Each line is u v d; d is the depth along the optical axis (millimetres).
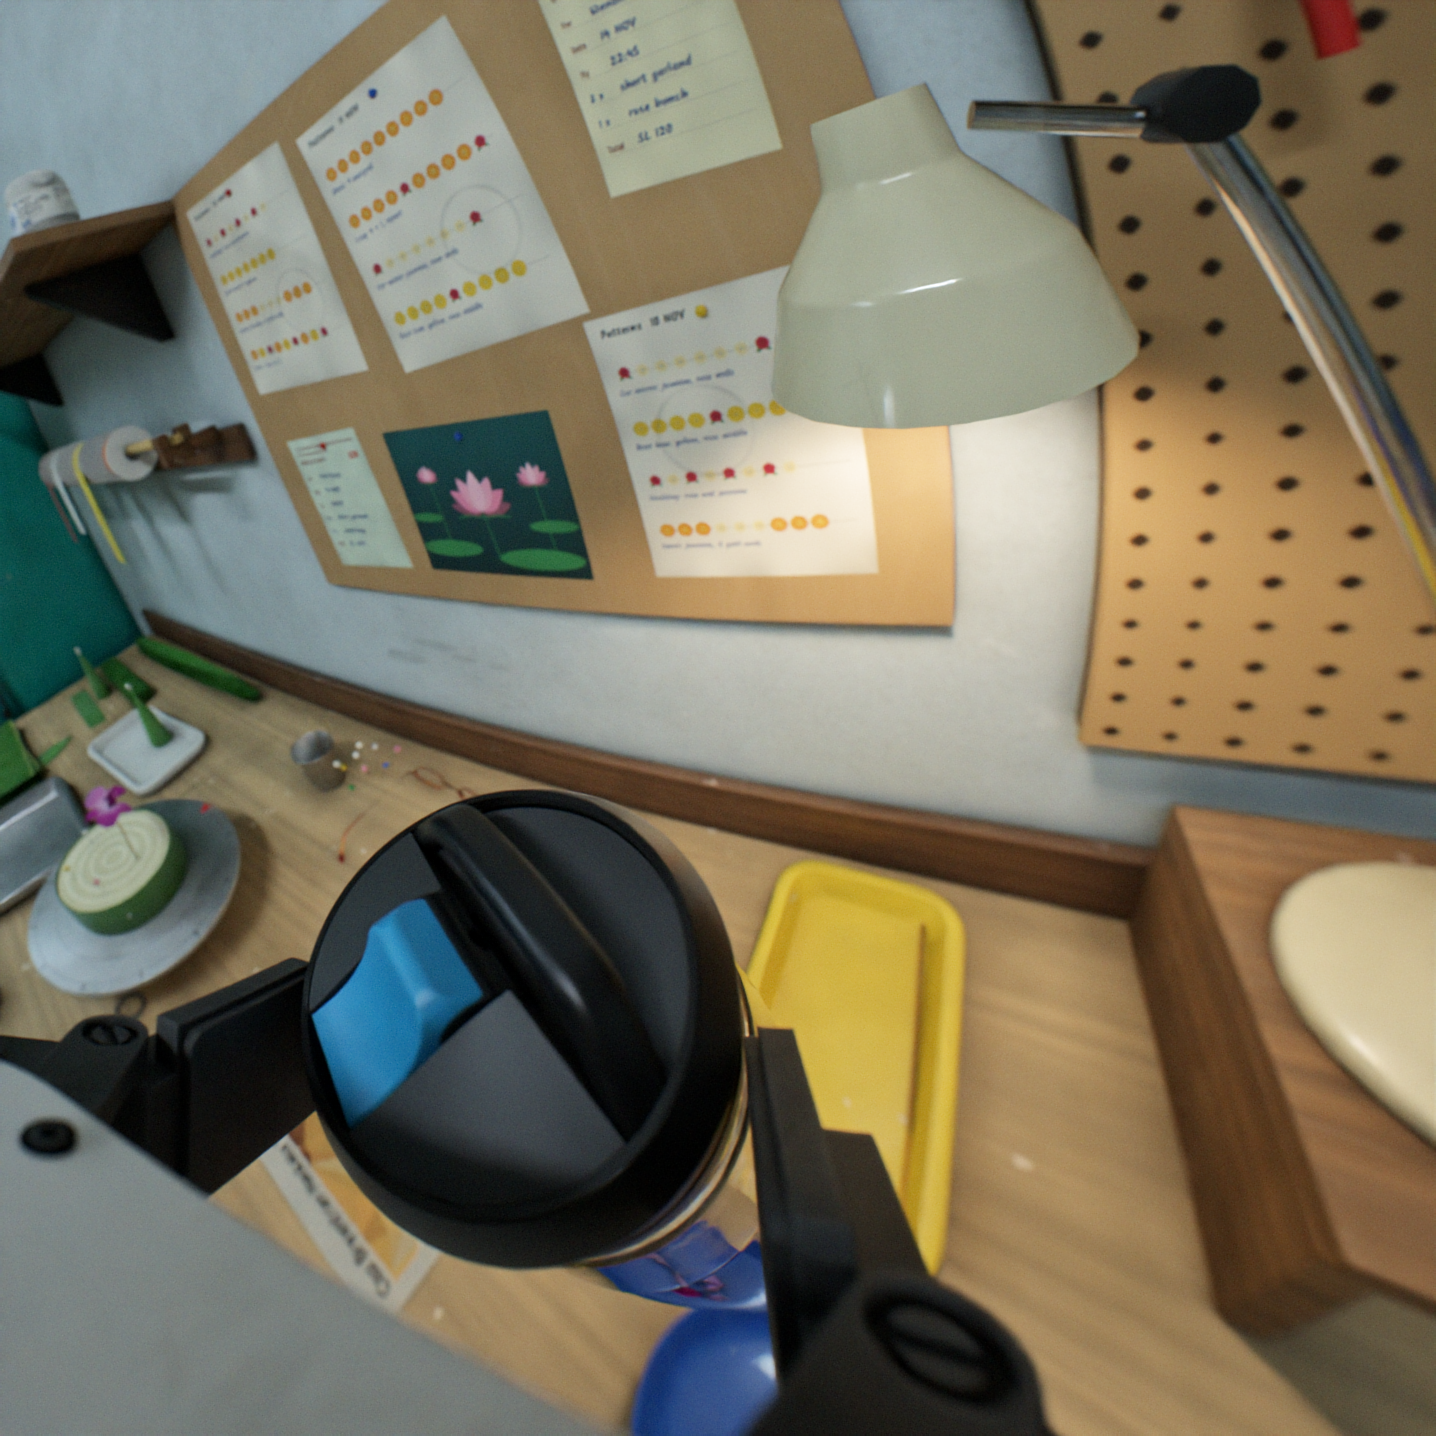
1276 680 105
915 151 119
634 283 315
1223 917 98
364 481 572
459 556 515
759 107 226
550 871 80
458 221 387
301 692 882
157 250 699
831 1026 211
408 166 396
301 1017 73
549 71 298
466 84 338
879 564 252
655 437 340
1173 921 123
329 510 634
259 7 436
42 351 1174
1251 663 112
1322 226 78
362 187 433
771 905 293
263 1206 234
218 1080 61
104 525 938
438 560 538
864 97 190
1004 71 148
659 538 361
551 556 438
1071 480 172
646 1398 97
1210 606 123
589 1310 140
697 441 319
